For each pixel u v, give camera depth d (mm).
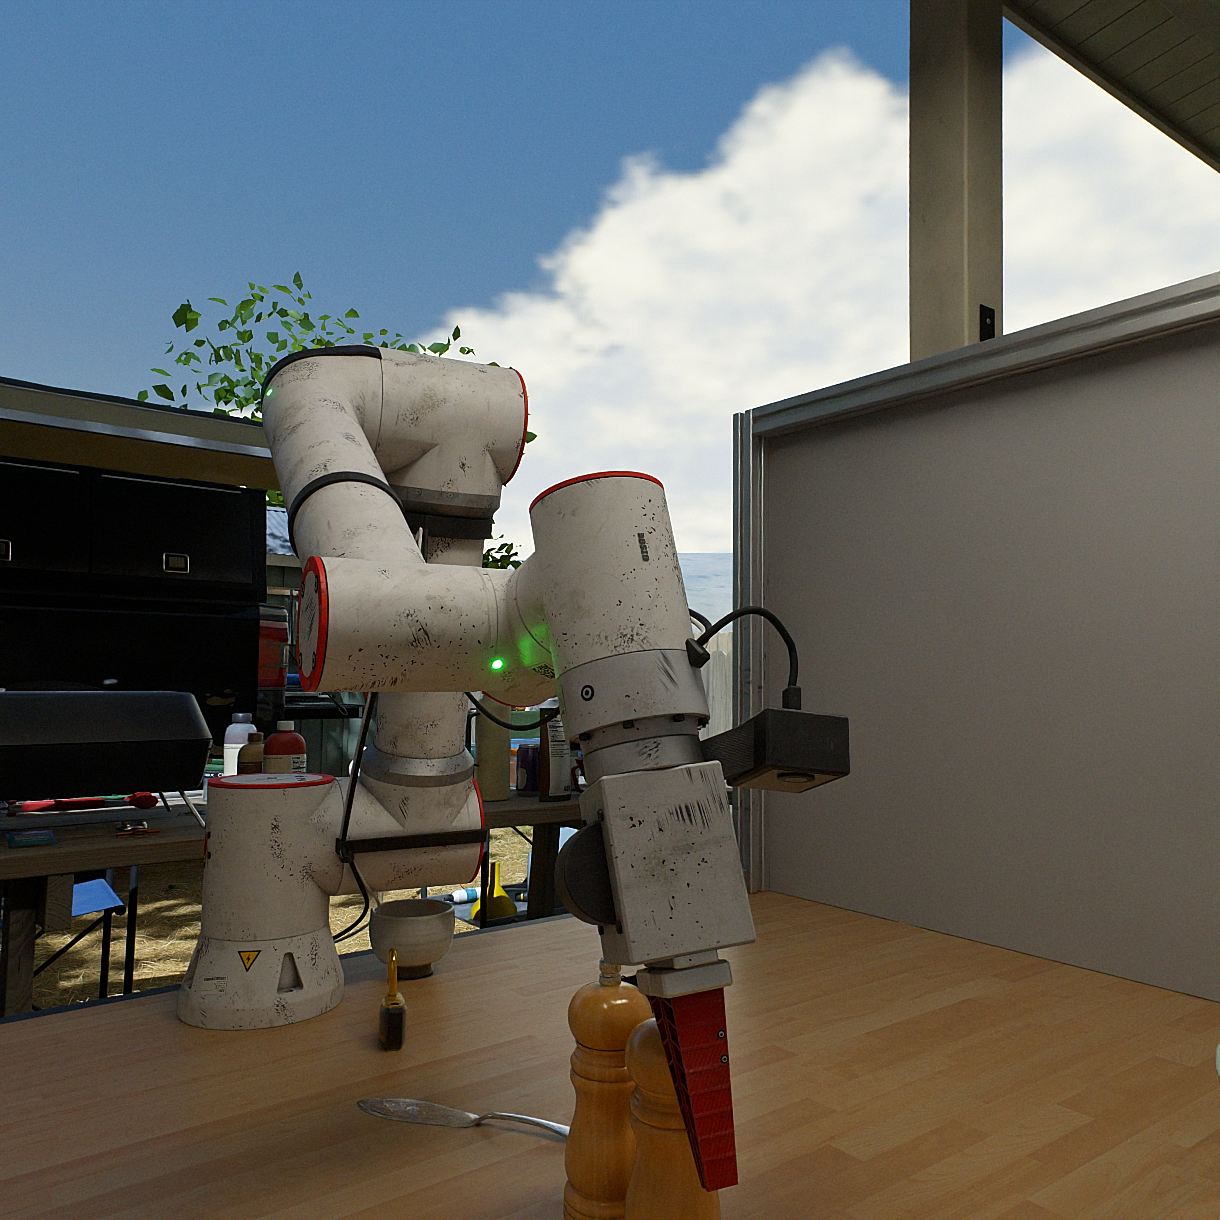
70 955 3577
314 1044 836
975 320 1296
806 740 504
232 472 3927
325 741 8999
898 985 1012
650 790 481
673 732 494
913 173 1363
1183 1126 709
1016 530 1171
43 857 1580
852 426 1371
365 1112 708
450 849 976
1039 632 1142
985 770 1187
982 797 1188
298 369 840
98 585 4590
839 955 1116
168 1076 771
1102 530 1092
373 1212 579
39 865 1576
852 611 1354
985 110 1331
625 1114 566
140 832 1734
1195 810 1005
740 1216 578
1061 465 1132
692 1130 460
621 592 503
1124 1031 895
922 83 1360
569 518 520
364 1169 628
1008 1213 589
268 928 894
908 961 1098
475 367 931
